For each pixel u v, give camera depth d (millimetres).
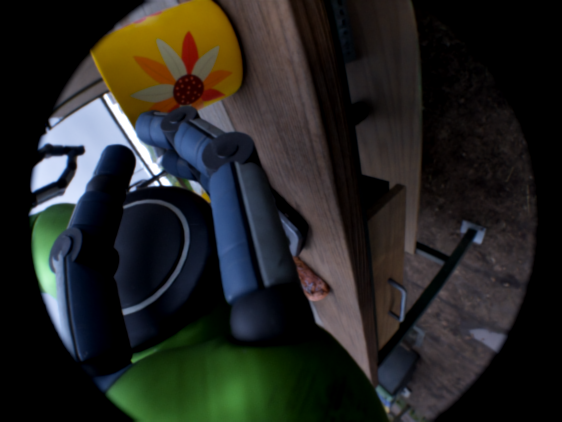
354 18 553
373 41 558
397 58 539
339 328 464
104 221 85
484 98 605
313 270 362
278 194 286
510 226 755
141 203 129
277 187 275
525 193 642
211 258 110
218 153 68
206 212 125
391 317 558
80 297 62
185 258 108
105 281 73
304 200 236
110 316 65
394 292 493
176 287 101
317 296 335
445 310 1367
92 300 64
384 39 532
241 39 156
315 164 181
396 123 664
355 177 191
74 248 72
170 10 133
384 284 436
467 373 1510
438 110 757
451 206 943
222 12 144
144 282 100
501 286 916
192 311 99
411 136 649
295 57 129
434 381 2112
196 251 111
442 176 900
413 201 788
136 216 121
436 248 1154
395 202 339
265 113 195
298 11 112
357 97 718
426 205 1055
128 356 66
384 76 600
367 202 351
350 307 324
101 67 113
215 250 113
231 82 175
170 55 134
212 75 158
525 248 729
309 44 123
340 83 146
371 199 355
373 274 385
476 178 781
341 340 526
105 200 88
